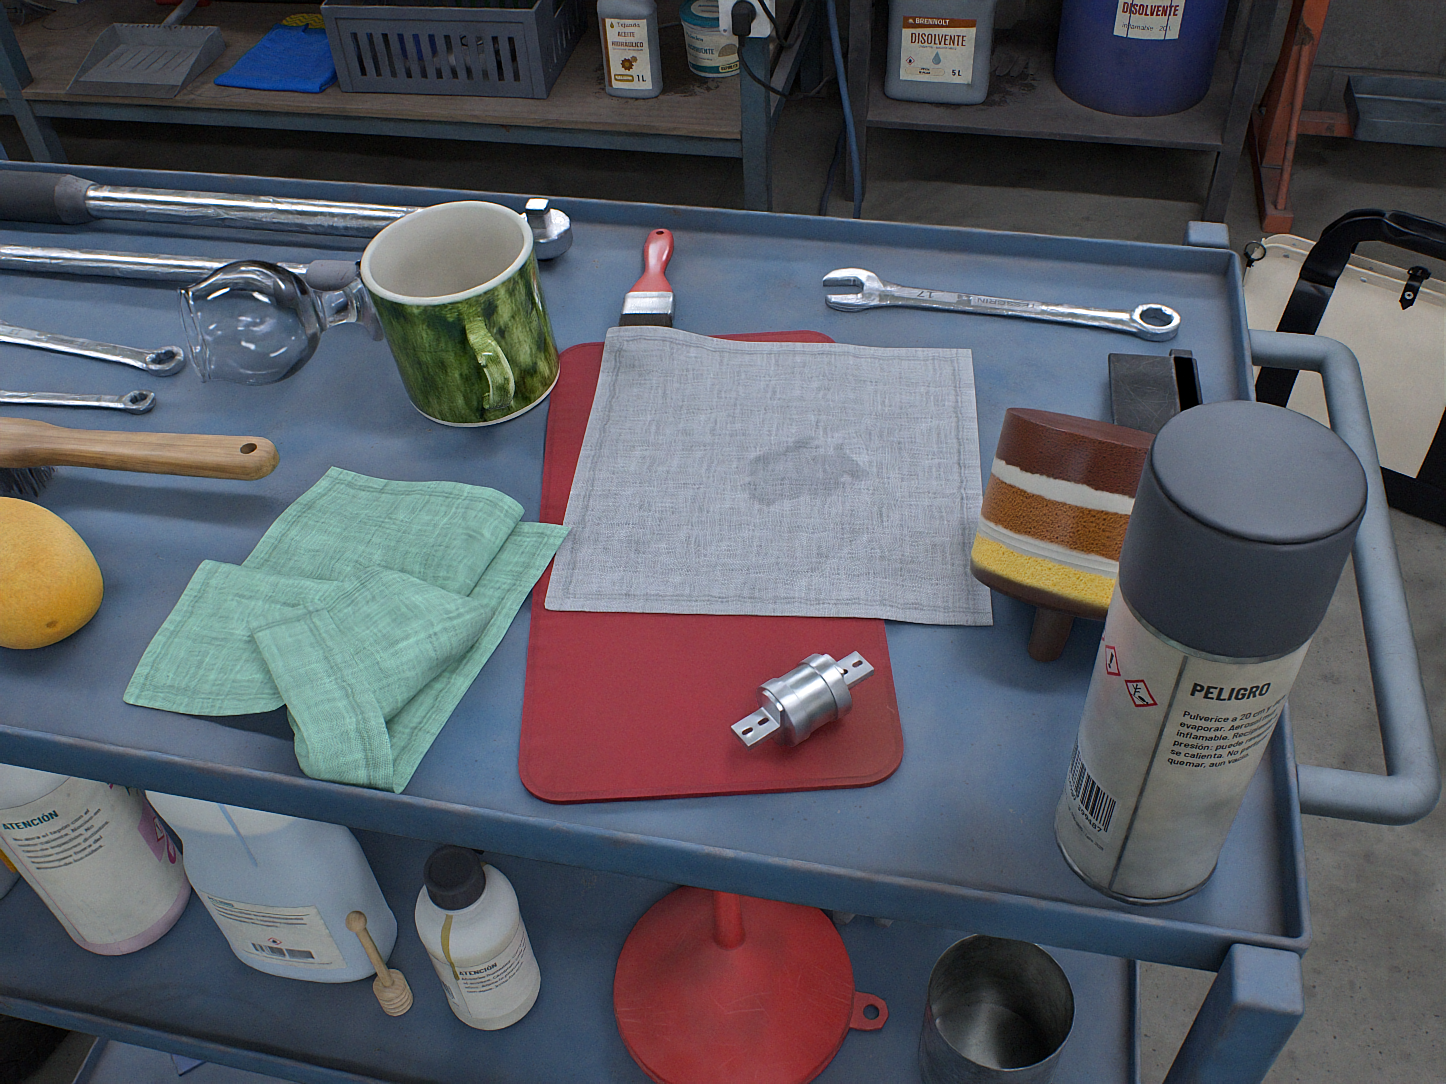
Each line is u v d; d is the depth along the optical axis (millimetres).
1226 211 2375
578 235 850
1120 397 687
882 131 2718
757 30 2096
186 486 693
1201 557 372
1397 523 1857
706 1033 771
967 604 609
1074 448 531
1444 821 1511
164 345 785
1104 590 538
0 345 793
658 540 642
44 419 739
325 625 594
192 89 2498
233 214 848
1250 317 1856
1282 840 510
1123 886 494
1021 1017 805
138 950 864
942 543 637
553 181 2631
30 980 851
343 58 2397
